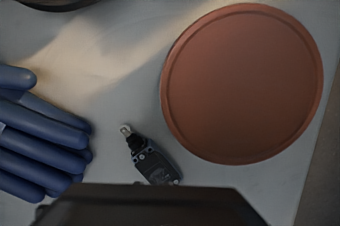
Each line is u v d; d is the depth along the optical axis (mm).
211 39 195
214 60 199
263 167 340
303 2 283
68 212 120
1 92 275
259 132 219
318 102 211
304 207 1255
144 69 297
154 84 302
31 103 281
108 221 111
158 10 279
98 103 306
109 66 294
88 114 310
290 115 215
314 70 205
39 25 279
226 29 193
